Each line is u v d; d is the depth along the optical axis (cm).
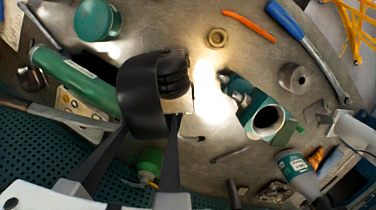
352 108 37.3
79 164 34.1
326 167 50.0
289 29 26.5
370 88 125.4
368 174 90.6
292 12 26.3
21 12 22.2
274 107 18.5
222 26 28.5
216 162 43.0
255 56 31.2
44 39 26.8
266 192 48.5
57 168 28.2
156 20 27.7
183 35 29.3
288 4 25.6
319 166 49.4
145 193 40.2
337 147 44.4
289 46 29.8
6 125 25.0
